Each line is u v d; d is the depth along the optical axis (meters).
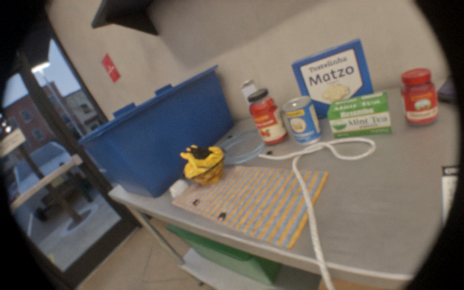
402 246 0.219
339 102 0.494
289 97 0.826
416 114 0.371
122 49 1.275
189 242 1.055
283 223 0.345
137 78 1.362
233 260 0.820
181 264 1.157
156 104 0.669
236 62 0.871
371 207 0.292
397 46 0.527
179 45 0.993
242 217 0.405
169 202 0.607
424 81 0.335
